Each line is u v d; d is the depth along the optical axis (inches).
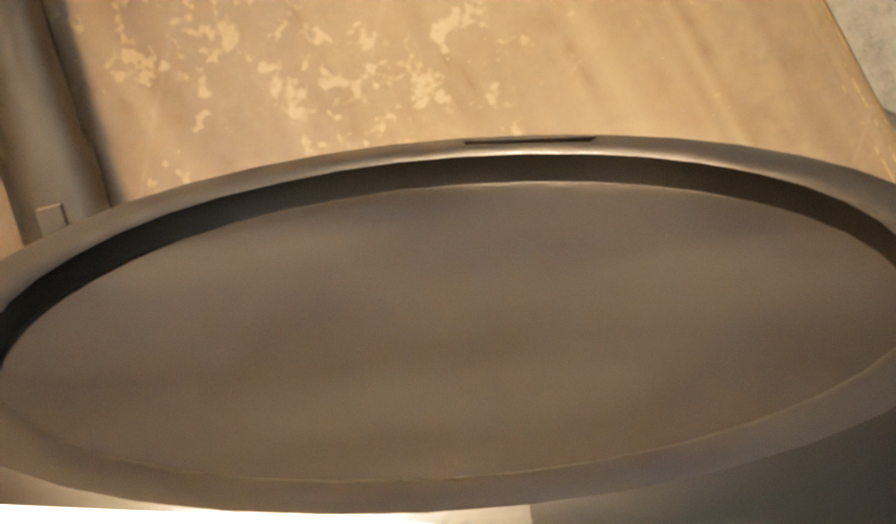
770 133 12.18
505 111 12.20
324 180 6.20
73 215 12.03
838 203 5.69
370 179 6.22
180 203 6.06
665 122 12.19
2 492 4.67
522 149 6.20
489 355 5.24
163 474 4.58
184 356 5.39
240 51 12.17
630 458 4.47
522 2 12.04
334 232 6.01
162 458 4.88
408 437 4.87
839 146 12.18
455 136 12.25
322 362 5.28
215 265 5.88
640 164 6.09
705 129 12.19
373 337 5.39
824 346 5.12
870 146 12.18
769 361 5.07
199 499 4.48
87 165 12.06
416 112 12.22
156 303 5.70
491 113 12.21
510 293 5.55
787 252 5.62
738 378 5.00
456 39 12.11
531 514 4.34
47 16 12.16
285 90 12.22
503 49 12.11
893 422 4.58
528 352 5.23
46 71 11.90
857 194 5.67
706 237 5.75
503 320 5.42
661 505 4.36
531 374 5.12
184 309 5.65
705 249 5.68
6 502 4.65
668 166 6.06
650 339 5.24
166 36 12.17
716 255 5.64
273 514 4.40
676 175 6.05
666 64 12.10
